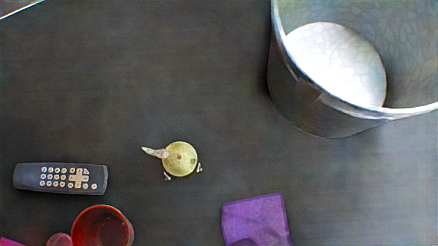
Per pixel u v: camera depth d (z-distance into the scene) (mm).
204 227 707
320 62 778
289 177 730
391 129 754
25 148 735
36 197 714
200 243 700
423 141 750
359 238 706
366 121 573
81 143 739
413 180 732
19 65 773
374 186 728
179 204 715
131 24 797
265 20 804
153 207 713
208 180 726
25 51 780
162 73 774
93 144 739
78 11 803
